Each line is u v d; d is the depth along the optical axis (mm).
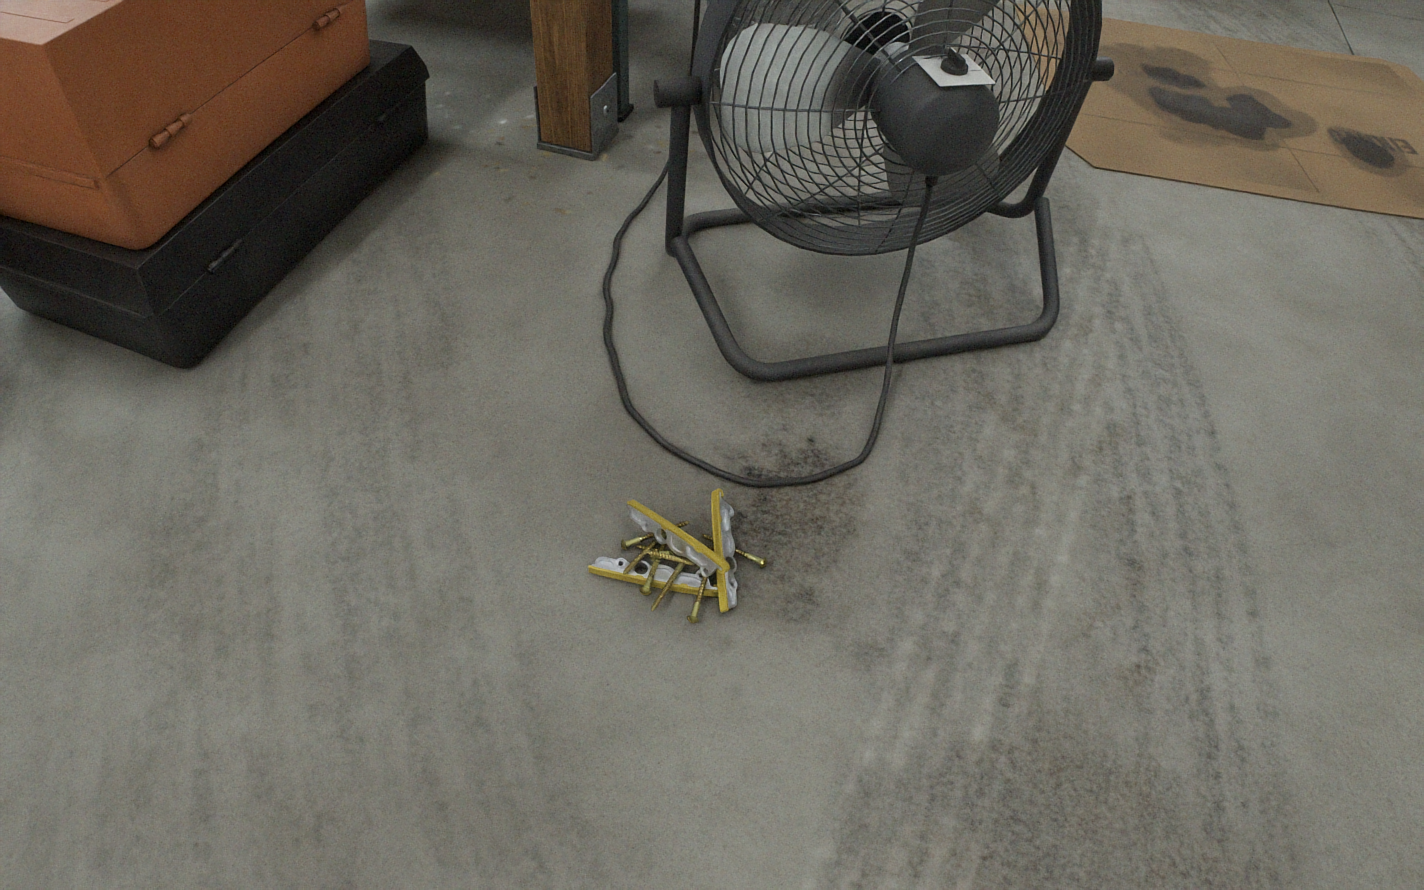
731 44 873
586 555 872
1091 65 939
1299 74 1683
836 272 1166
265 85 990
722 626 825
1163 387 1049
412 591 839
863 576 864
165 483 911
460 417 984
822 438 978
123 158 823
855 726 763
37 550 848
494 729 752
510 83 1490
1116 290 1169
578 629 819
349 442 956
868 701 779
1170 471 960
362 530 882
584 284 1136
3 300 1107
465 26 1650
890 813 712
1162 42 1736
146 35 809
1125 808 712
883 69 875
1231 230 1285
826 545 887
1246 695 781
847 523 905
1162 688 786
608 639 813
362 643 800
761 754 745
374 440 959
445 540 878
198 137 915
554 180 1291
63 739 720
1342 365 1091
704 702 775
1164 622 833
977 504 924
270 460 937
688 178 1301
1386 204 1360
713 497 886
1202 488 945
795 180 1307
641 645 810
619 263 1165
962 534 899
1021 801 718
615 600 840
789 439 976
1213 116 1525
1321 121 1546
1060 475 953
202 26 871
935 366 1057
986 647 815
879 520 908
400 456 946
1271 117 1541
